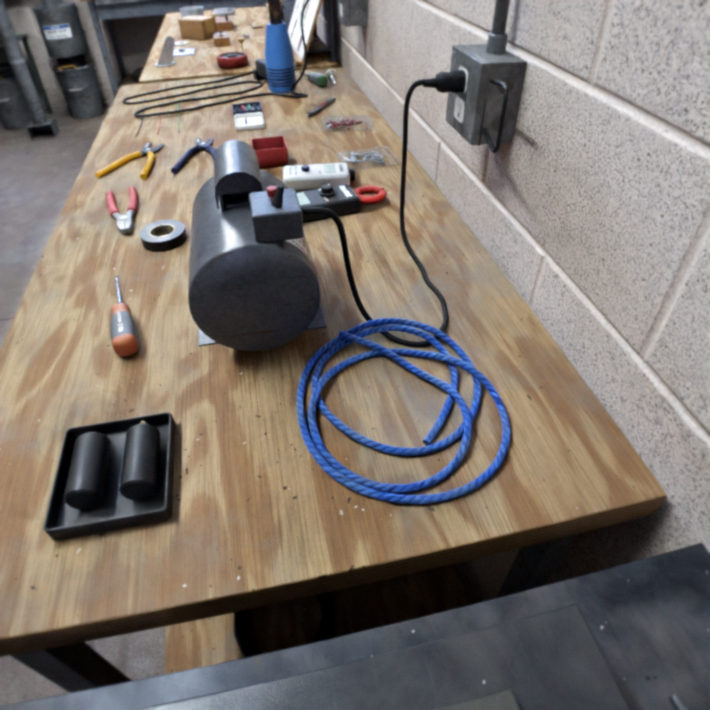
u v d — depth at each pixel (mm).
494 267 759
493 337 644
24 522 460
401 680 296
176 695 359
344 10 1257
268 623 1028
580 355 607
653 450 503
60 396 576
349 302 699
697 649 375
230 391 580
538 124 613
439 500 470
